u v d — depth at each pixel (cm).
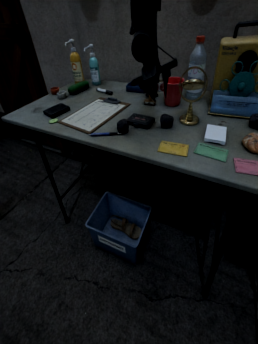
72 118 85.9
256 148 57.4
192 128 72.9
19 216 148.3
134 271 111.8
